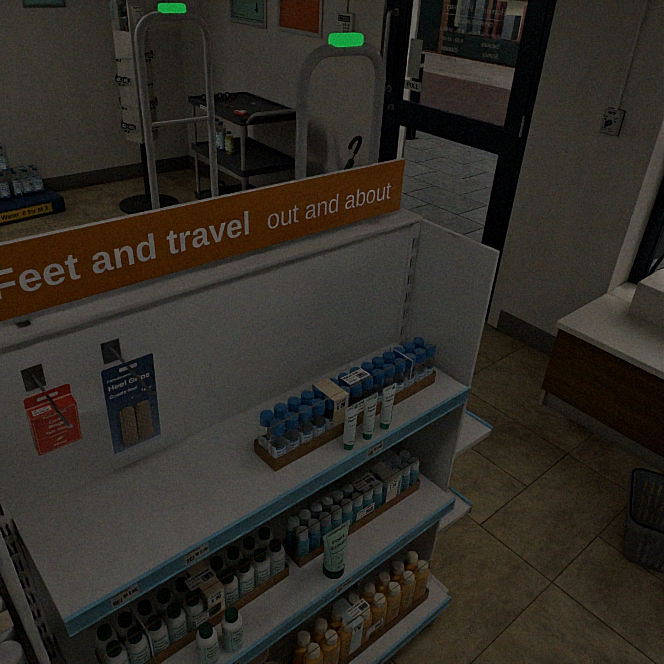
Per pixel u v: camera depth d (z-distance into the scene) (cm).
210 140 300.7
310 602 132.3
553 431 267.0
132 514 106.4
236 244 112.9
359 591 177.2
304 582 137.2
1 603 108.9
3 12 411.8
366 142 373.9
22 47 428.8
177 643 120.4
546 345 318.0
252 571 128.8
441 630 183.8
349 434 120.8
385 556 147.1
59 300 94.6
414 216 141.7
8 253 86.2
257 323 123.4
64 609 90.3
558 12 259.0
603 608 192.9
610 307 270.3
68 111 468.7
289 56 403.7
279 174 455.1
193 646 122.9
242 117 369.1
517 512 225.8
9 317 90.4
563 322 256.2
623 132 254.3
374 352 154.9
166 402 116.5
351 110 375.1
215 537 103.5
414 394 140.8
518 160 299.3
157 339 108.5
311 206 121.2
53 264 91.4
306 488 115.7
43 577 94.7
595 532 219.5
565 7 256.0
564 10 256.7
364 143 375.5
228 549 130.6
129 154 516.7
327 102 389.5
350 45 188.0
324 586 136.6
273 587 135.7
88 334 98.8
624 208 264.3
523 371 305.8
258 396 133.4
